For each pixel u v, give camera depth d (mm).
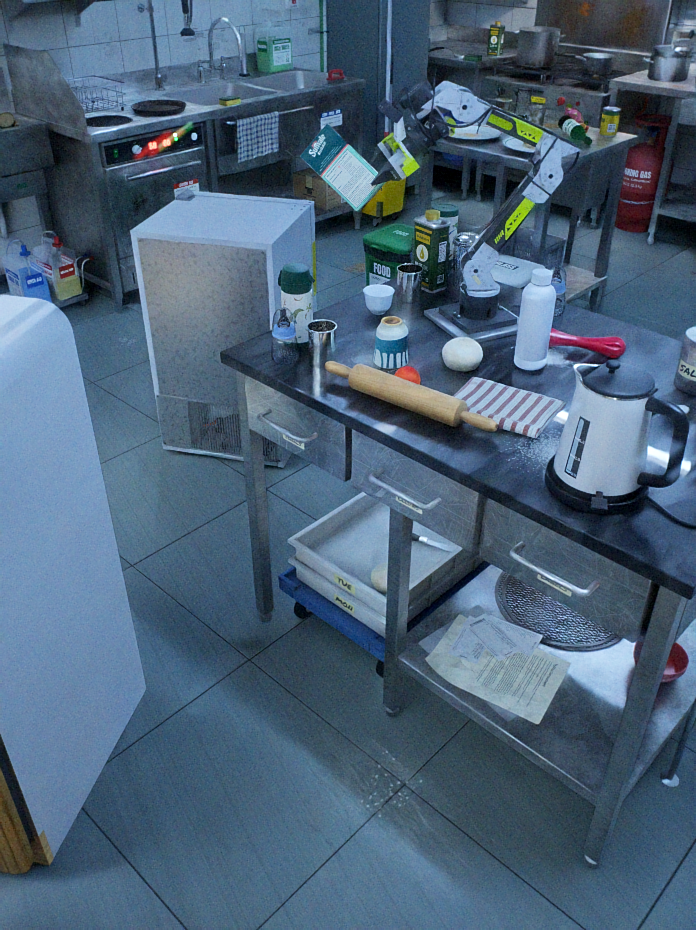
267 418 1921
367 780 1979
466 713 1885
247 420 2011
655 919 1712
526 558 1517
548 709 1862
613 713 1853
